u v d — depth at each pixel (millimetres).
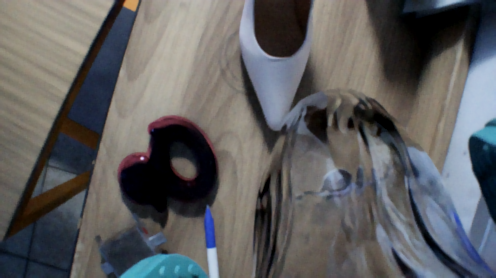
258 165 407
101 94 1081
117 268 366
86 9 449
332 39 409
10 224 455
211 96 397
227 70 397
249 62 369
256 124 404
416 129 401
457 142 349
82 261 390
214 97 397
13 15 438
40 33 444
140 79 387
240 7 395
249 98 402
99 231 391
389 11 415
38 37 444
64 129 1169
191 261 77
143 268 68
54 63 449
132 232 366
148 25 385
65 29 448
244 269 412
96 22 452
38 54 445
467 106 347
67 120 1169
